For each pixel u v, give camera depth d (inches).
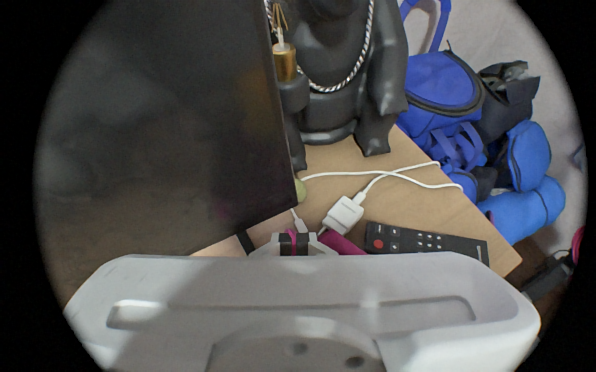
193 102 5.35
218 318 3.41
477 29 27.68
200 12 4.04
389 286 4.09
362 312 3.63
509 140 26.12
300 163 15.00
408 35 23.96
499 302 3.37
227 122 6.22
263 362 2.59
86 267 7.69
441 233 13.05
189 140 6.07
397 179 15.12
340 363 2.67
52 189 4.96
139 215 7.18
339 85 12.84
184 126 5.70
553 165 30.45
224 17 4.30
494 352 2.43
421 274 4.41
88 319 2.90
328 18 9.11
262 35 4.93
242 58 5.11
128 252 8.26
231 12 4.29
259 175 8.49
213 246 13.25
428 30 24.55
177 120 5.49
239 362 2.57
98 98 4.22
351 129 16.67
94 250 7.29
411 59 20.95
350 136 17.31
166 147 5.89
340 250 12.17
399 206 14.09
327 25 10.99
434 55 21.80
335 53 11.81
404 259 4.91
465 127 21.83
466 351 2.40
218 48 4.71
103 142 4.94
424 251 11.90
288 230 6.68
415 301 3.79
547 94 27.37
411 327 3.31
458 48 29.06
